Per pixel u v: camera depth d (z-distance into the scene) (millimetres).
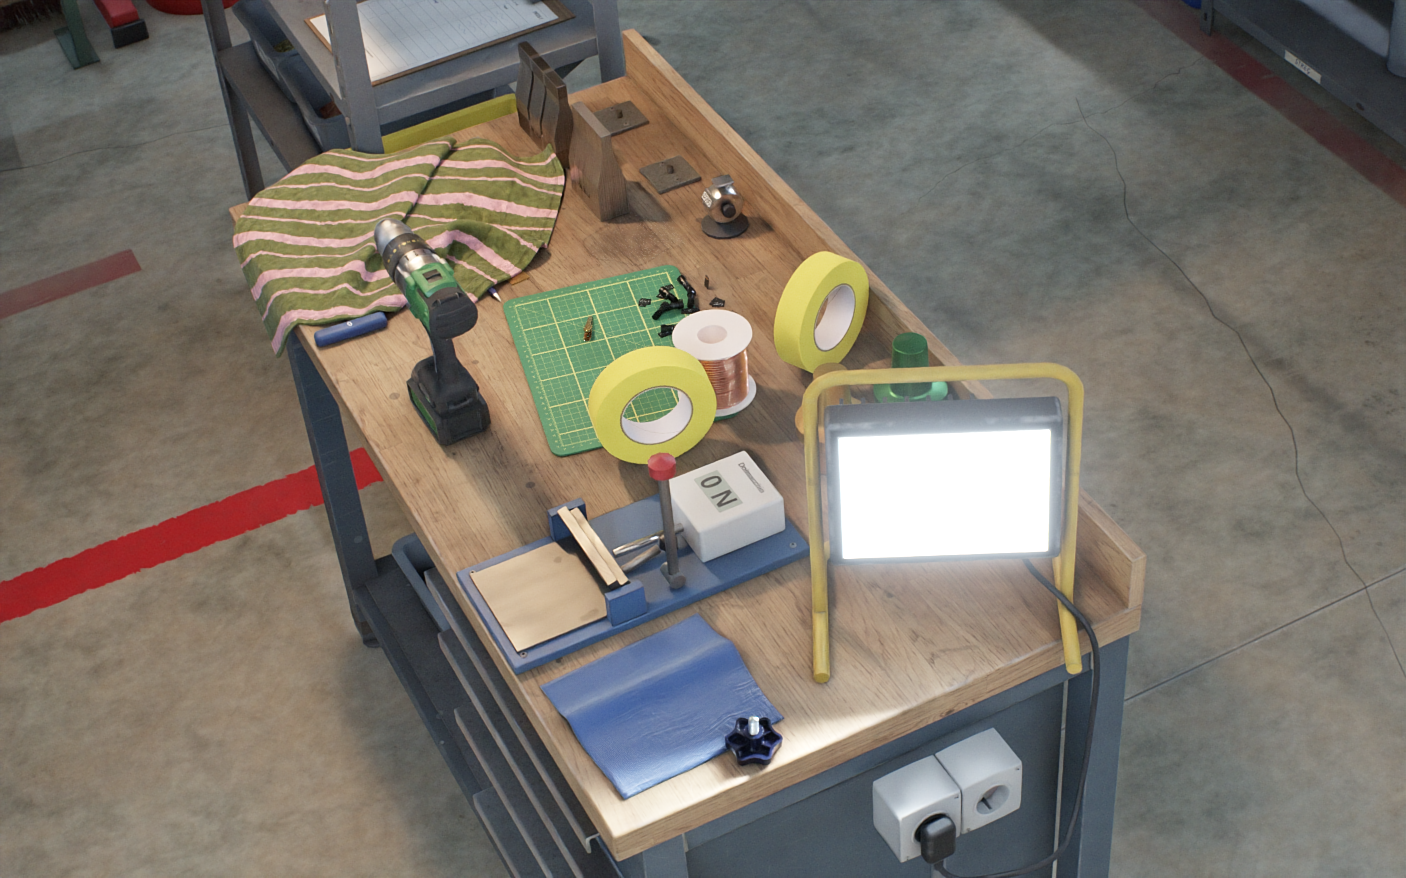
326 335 2697
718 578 2347
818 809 2338
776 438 2524
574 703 2238
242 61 3839
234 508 3721
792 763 2175
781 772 2175
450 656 2581
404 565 3224
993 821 2506
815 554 2242
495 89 3710
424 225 2814
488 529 2444
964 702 2248
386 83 3072
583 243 2827
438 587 2520
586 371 2631
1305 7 4494
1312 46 4383
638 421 2557
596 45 3133
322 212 2909
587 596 2334
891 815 2234
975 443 2119
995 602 2310
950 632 2283
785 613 2319
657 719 2218
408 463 2535
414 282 2420
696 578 2349
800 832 2347
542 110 2942
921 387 2456
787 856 2361
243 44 3882
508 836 2746
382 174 2941
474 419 2546
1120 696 2393
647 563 2371
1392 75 4288
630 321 2696
